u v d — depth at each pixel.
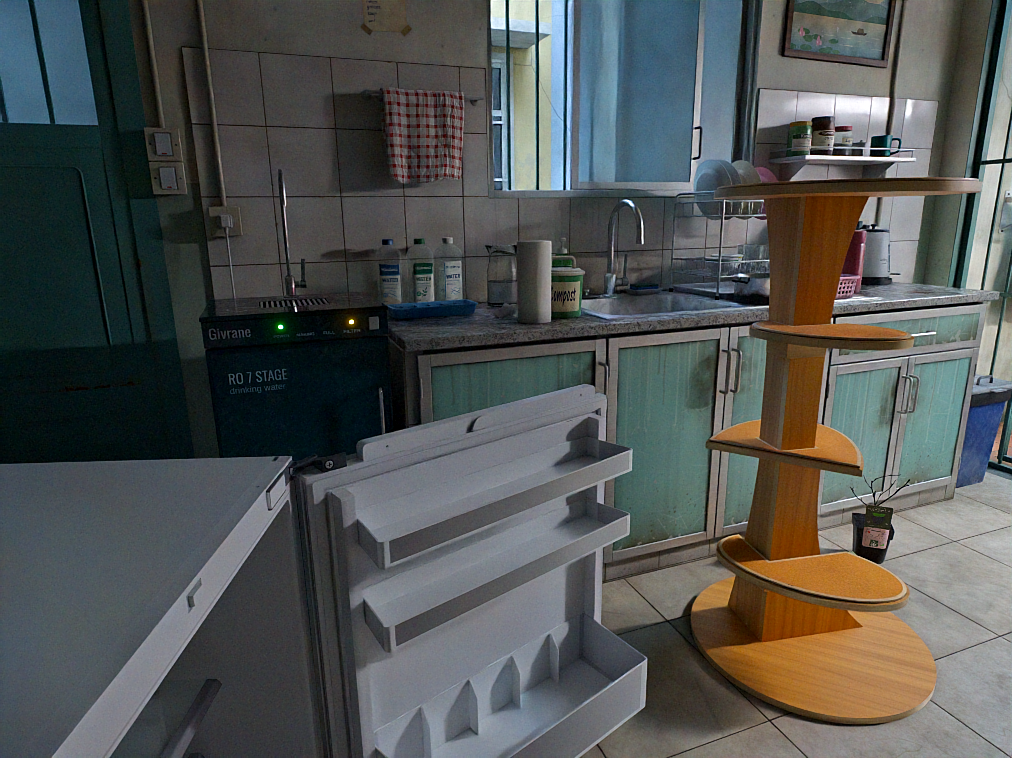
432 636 1.023
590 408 1.168
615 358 1.807
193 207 1.852
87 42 1.678
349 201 1.995
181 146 1.807
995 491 2.623
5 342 1.766
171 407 1.950
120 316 1.852
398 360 1.658
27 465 0.823
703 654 1.673
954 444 2.459
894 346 1.310
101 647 0.468
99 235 1.788
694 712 1.482
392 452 0.917
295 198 1.937
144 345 1.889
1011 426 2.863
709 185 2.204
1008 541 2.226
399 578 0.955
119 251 1.812
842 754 1.361
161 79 1.754
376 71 1.938
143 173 1.785
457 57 2.022
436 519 0.938
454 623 1.049
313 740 0.922
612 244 2.274
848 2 2.497
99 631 0.486
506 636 1.138
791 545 1.633
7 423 1.811
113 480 0.771
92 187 1.757
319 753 0.942
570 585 1.229
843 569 1.578
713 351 1.933
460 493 1.002
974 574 2.027
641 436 1.908
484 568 1.035
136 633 0.483
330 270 2.022
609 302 2.277
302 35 1.852
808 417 1.549
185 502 0.708
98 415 1.889
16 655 0.460
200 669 0.874
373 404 1.611
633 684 1.120
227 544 0.629
